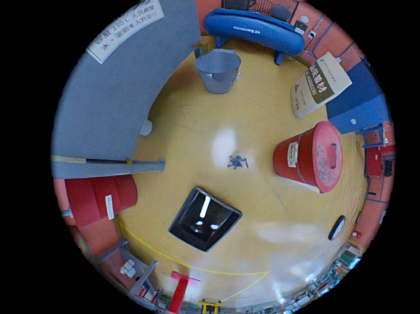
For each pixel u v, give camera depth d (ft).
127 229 1.746
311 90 1.250
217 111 2.076
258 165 1.986
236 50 2.314
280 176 1.967
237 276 1.641
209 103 2.093
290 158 1.320
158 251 1.718
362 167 1.969
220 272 1.671
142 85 0.724
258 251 1.783
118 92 0.459
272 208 1.906
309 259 1.578
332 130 0.843
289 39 1.024
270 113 2.084
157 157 1.988
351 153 2.035
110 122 0.508
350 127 1.419
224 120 2.059
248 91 2.130
